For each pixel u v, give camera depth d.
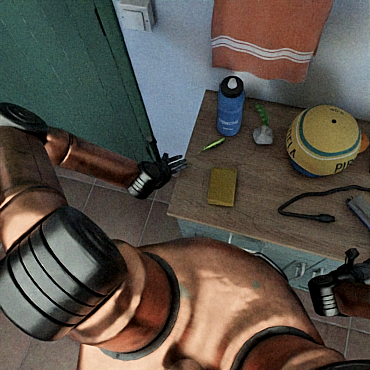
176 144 1.574
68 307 0.350
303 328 0.490
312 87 0.991
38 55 1.244
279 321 0.484
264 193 0.986
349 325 1.597
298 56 0.792
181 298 0.495
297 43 0.764
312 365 0.385
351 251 0.728
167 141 1.573
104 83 1.289
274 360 0.404
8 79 1.476
